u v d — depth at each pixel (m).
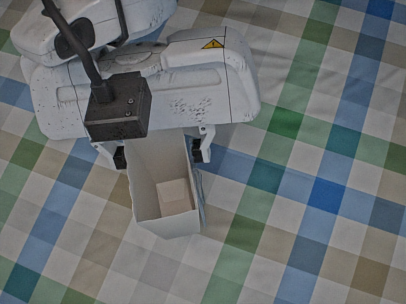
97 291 0.548
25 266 0.565
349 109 0.612
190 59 0.384
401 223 0.550
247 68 0.391
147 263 0.556
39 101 0.427
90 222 0.581
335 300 0.523
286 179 0.583
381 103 0.612
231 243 0.558
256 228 0.562
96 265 0.560
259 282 0.538
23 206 0.596
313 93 0.625
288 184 0.580
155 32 0.683
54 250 0.570
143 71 0.392
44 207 0.593
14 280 0.559
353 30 0.659
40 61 0.335
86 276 0.555
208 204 0.578
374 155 0.585
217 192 0.583
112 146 0.476
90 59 0.325
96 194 0.594
